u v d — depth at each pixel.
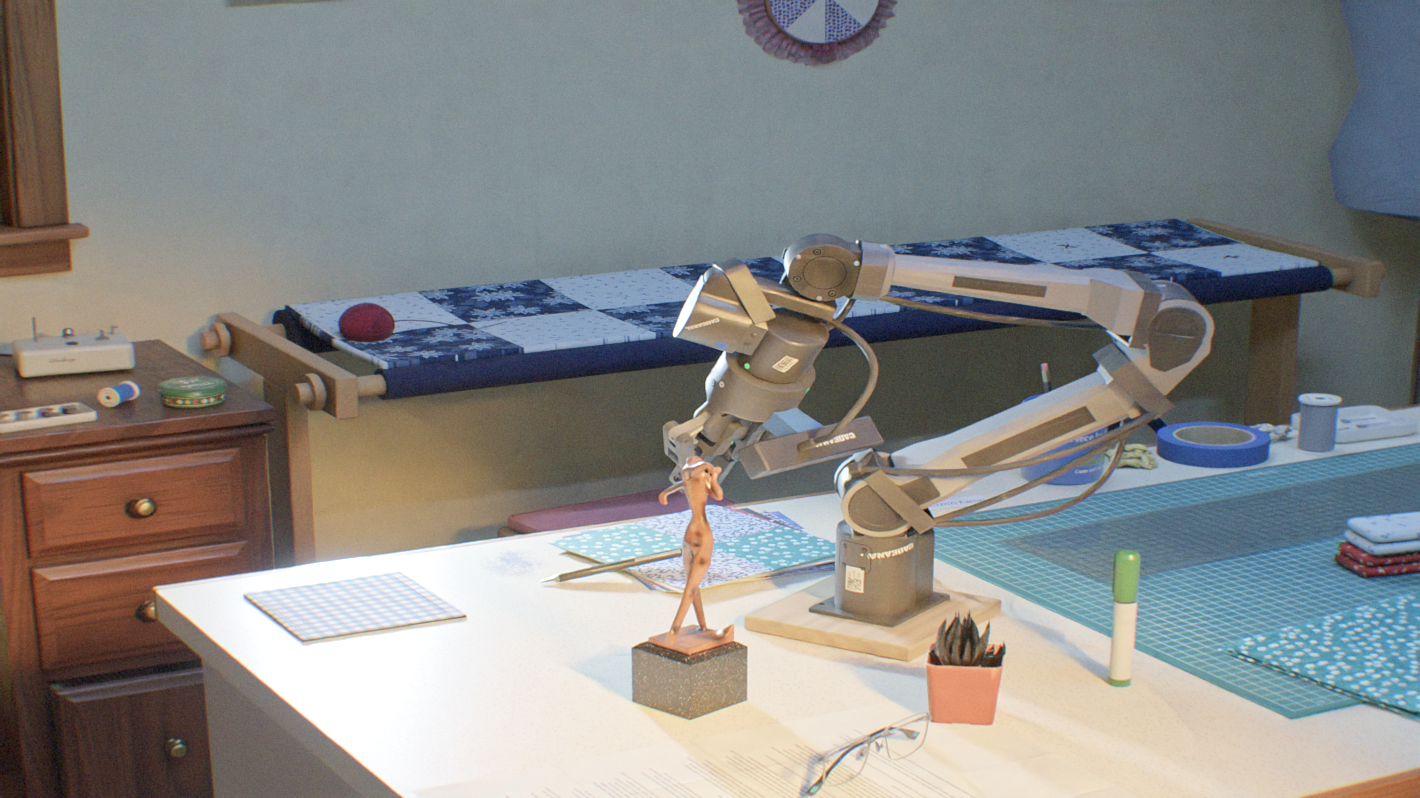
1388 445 2.775
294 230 3.873
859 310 3.834
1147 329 2.094
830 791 1.860
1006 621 2.222
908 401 4.482
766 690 2.061
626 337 3.667
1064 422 2.137
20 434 3.261
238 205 3.820
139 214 3.755
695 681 1.987
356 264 3.936
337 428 4.007
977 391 4.543
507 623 2.215
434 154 3.938
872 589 2.177
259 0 3.736
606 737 1.962
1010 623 2.217
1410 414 2.904
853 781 1.878
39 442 3.266
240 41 3.742
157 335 3.825
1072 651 2.148
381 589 2.294
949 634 1.961
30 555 3.328
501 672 2.099
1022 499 2.578
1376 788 1.864
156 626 3.429
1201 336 2.097
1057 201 4.496
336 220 3.899
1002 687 2.066
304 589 2.292
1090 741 1.953
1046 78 4.406
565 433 4.193
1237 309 4.758
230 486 3.416
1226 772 1.891
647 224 4.143
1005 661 2.125
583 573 2.324
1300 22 4.622
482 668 2.108
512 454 4.161
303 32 3.782
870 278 2.083
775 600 2.276
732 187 4.193
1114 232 4.403
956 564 2.367
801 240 2.113
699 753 1.931
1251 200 4.695
